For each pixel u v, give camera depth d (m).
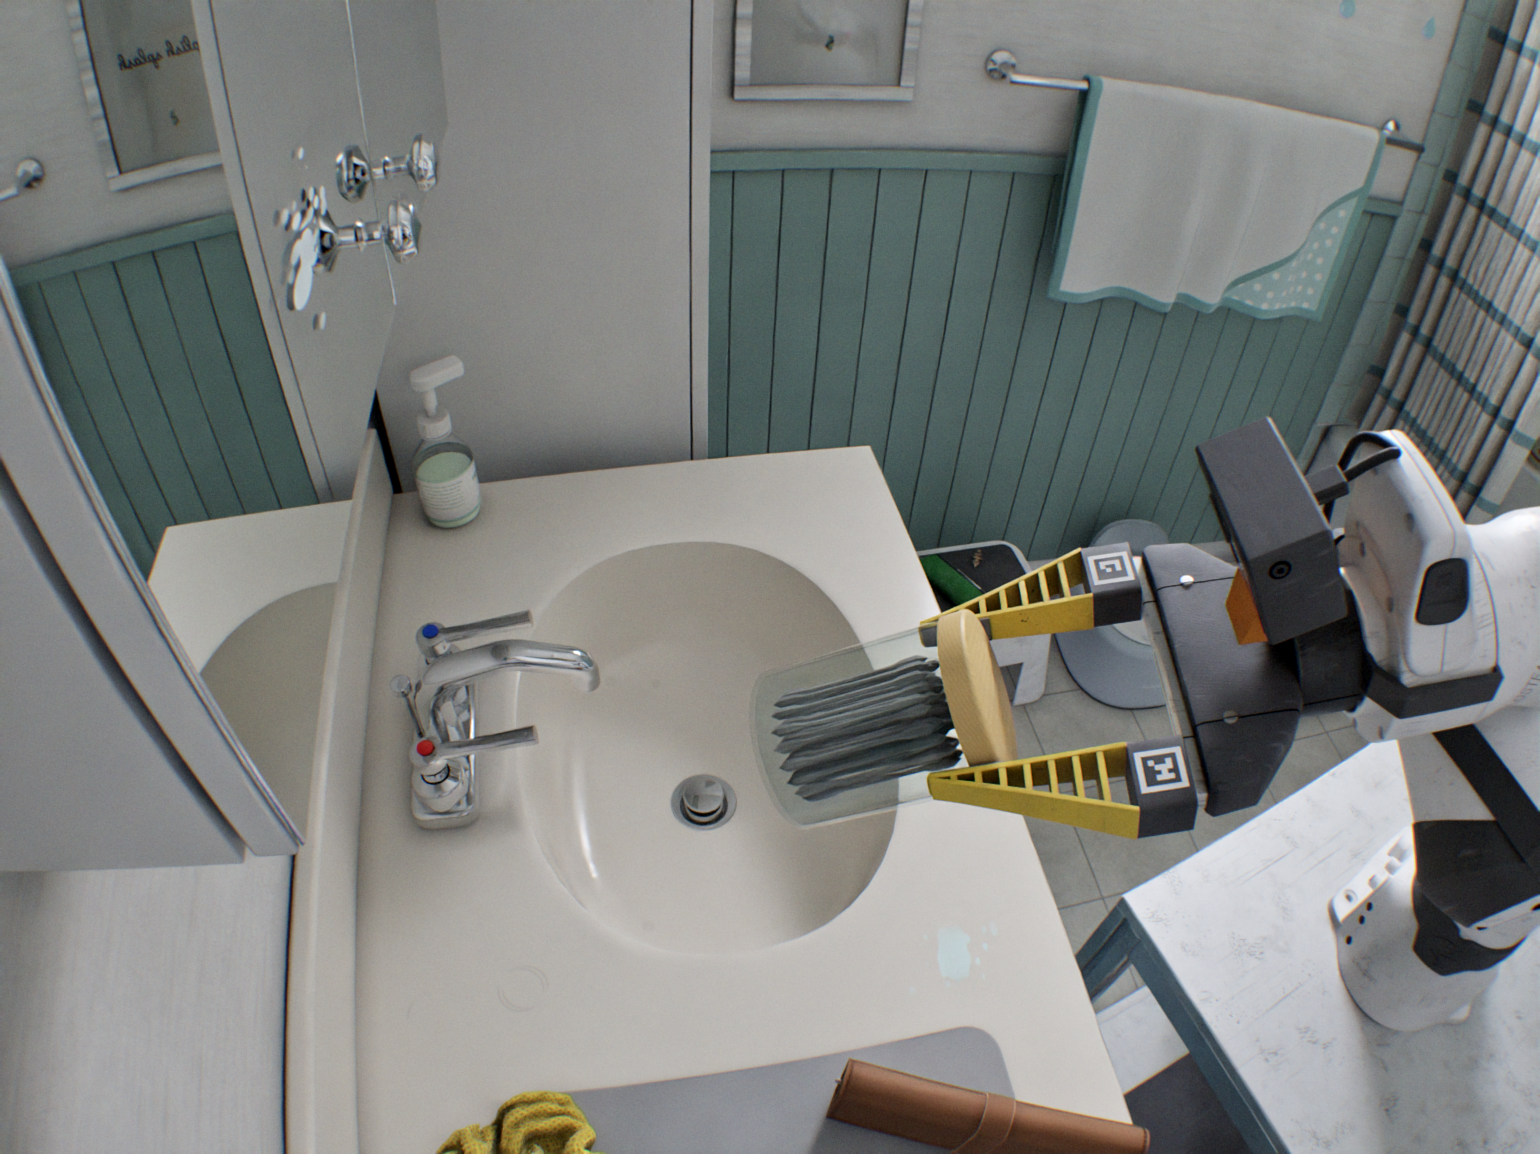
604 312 0.938
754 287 1.432
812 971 0.650
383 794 0.730
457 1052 0.591
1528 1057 0.612
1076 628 0.406
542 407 1.009
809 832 0.885
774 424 1.640
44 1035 0.264
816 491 1.003
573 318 0.936
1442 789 0.366
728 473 1.018
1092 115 1.201
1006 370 1.640
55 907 0.296
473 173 0.796
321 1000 0.538
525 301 0.909
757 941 0.803
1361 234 1.510
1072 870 1.624
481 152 0.782
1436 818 0.367
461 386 0.966
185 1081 0.367
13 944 0.260
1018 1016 0.627
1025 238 1.441
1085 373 1.674
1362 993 0.666
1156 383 1.720
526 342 0.945
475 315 0.908
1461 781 0.356
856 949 0.663
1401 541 0.288
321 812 0.617
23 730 0.198
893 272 1.454
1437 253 1.430
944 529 1.913
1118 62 1.224
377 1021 0.600
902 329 1.539
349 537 0.803
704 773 0.931
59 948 0.292
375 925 0.652
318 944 0.556
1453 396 1.470
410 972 0.629
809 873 0.854
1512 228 1.226
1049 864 1.632
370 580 0.843
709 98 0.790
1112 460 1.854
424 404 0.854
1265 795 1.734
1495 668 0.294
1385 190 1.442
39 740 0.202
